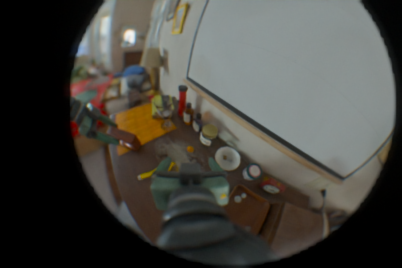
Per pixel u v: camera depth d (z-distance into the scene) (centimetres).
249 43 22.0
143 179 12.8
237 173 28.6
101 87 38.4
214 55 29.7
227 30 24.0
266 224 9.8
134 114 29.1
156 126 31.7
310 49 14.0
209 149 34.6
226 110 32.7
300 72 17.3
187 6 30.0
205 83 36.1
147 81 86.3
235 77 27.8
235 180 25.8
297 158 21.7
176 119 41.1
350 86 9.6
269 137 26.7
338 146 13.3
